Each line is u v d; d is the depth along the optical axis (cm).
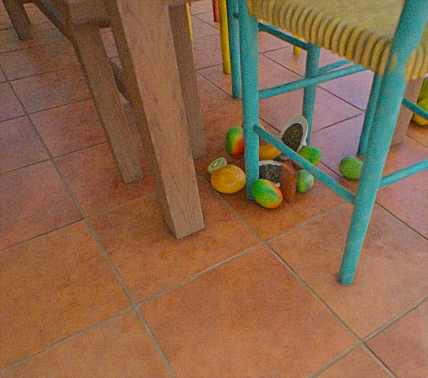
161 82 61.9
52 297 77.1
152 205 96.1
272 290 78.3
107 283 79.4
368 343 70.1
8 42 170.9
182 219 84.5
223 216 93.4
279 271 81.7
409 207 95.6
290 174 90.6
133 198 97.9
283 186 95.9
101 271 81.6
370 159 56.3
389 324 73.2
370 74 148.3
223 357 68.3
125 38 55.2
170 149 71.1
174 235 89.0
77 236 88.7
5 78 146.0
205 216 93.4
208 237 88.5
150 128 66.1
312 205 96.2
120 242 87.5
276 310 75.0
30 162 108.6
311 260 83.8
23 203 96.7
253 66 72.1
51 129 120.8
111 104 86.3
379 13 52.8
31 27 184.2
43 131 120.0
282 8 57.5
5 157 110.3
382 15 53.0
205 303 76.1
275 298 76.9
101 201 97.2
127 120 91.9
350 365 67.2
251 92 75.9
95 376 65.9
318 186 101.3
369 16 52.1
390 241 87.7
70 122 123.7
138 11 53.5
